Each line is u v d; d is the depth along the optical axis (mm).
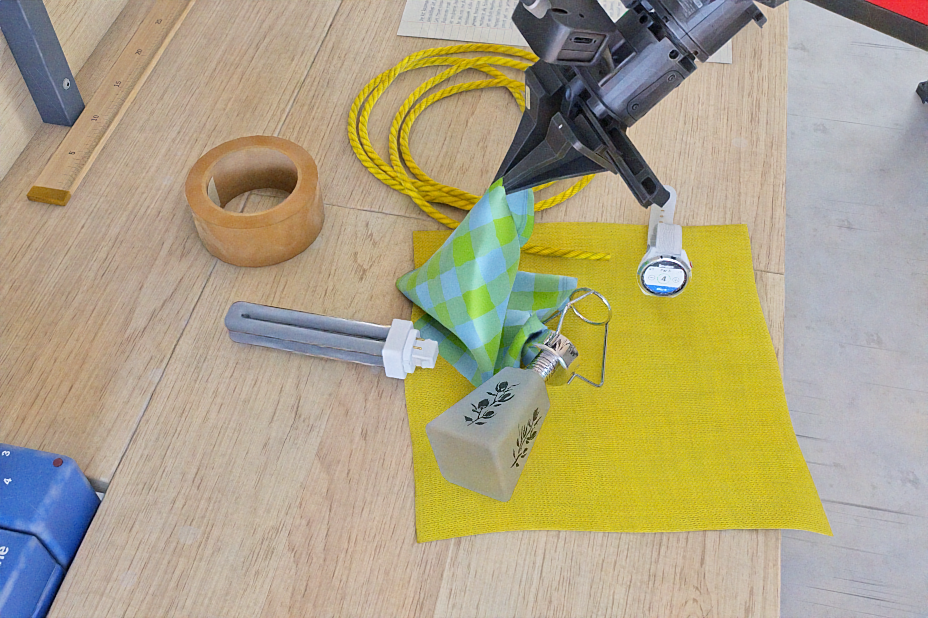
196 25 1004
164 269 803
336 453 697
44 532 622
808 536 715
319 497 676
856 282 861
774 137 896
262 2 1028
